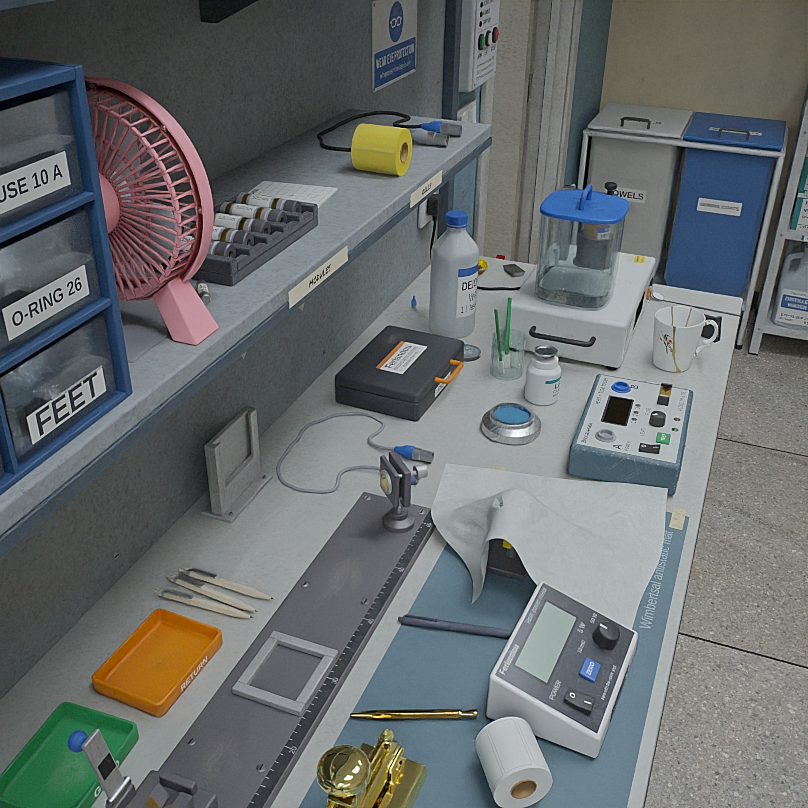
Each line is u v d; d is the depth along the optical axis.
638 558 1.231
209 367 0.798
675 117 3.652
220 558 1.221
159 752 0.957
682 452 1.356
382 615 1.127
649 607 1.153
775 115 3.693
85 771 0.931
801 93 3.621
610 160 3.597
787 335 3.612
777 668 2.264
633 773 0.943
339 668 1.041
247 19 1.194
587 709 0.952
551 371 1.544
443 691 1.032
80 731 0.787
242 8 1.071
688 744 2.065
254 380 1.416
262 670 1.037
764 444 3.131
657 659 1.078
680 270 3.698
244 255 0.916
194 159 0.738
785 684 2.220
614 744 0.974
